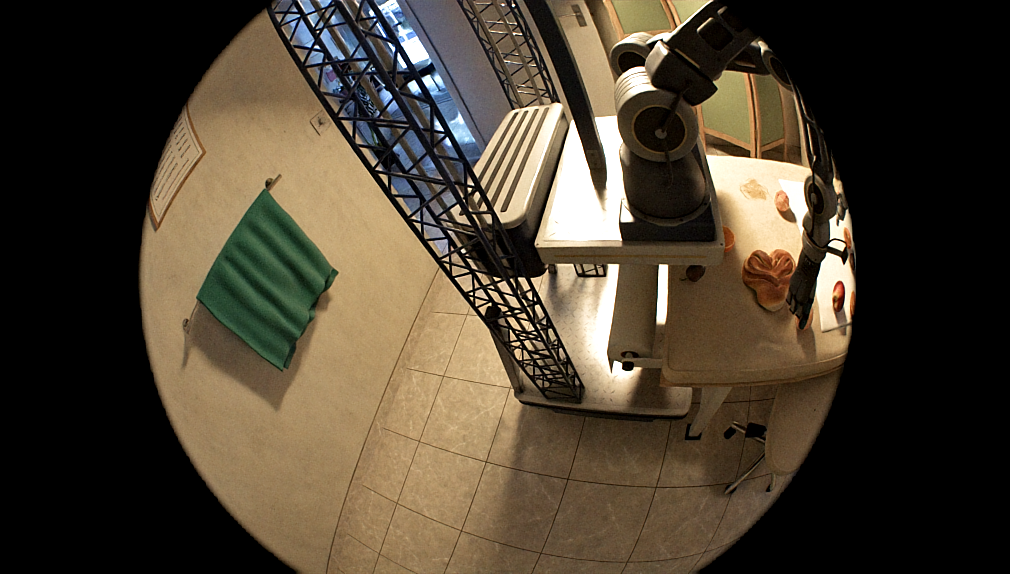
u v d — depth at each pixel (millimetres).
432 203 2511
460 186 528
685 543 698
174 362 599
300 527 924
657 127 374
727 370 507
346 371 1347
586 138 619
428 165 2948
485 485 1176
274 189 1024
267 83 876
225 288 793
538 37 1539
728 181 750
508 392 1406
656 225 488
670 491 893
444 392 1516
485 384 1469
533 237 624
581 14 1312
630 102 365
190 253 709
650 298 754
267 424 955
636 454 1046
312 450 1126
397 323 1638
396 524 1150
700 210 464
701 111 1583
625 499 949
